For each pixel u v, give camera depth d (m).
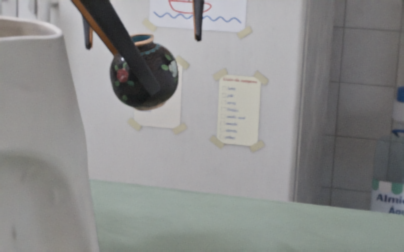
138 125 2.071
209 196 1.456
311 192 2.368
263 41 1.965
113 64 0.601
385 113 2.558
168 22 2.005
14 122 0.562
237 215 1.372
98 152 2.109
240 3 1.959
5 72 0.559
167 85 0.598
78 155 0.609
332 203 2.647
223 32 1.982
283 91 1.977
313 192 2.413
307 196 2.291
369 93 2.557
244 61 1.984
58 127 0.589
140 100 0.597
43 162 0.582
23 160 0.575
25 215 0.591
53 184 0.596
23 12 2.330
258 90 1.988
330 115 2.596
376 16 2.510
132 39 0.571
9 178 0.579
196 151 2.052
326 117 2.600
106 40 0.621
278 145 2.004
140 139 2.078
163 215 1.357
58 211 0.603
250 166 2.029
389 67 2.530
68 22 2.062
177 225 1.317
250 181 2.036
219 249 1.231
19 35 0.672
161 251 1.215
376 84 2.548
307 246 1.257
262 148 2.014
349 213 1.404
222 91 2.008
